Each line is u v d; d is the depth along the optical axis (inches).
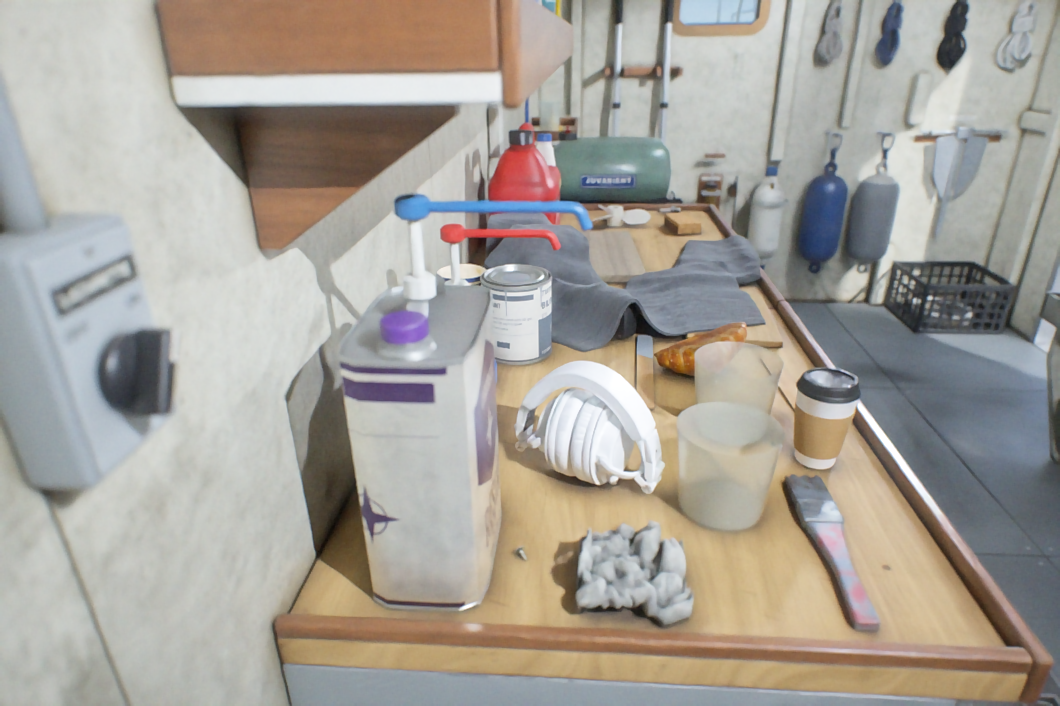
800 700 21.64
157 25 15.70
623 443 28.40
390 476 20.85
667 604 22.10
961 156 136.24
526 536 26.54
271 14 15.27
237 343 19.60
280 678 22.86
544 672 21.94
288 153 19.40
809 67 131.41
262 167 19.62
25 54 12.04
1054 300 84.16
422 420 19.91
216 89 16.09
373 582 23.20
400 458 20.54
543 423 29.10
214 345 18.38
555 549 25.84
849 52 129.82
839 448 29.75
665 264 57.87
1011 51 125.28
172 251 16.43
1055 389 89.02
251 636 20.77
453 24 15.09
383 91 15.84
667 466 30.72
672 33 130.63
